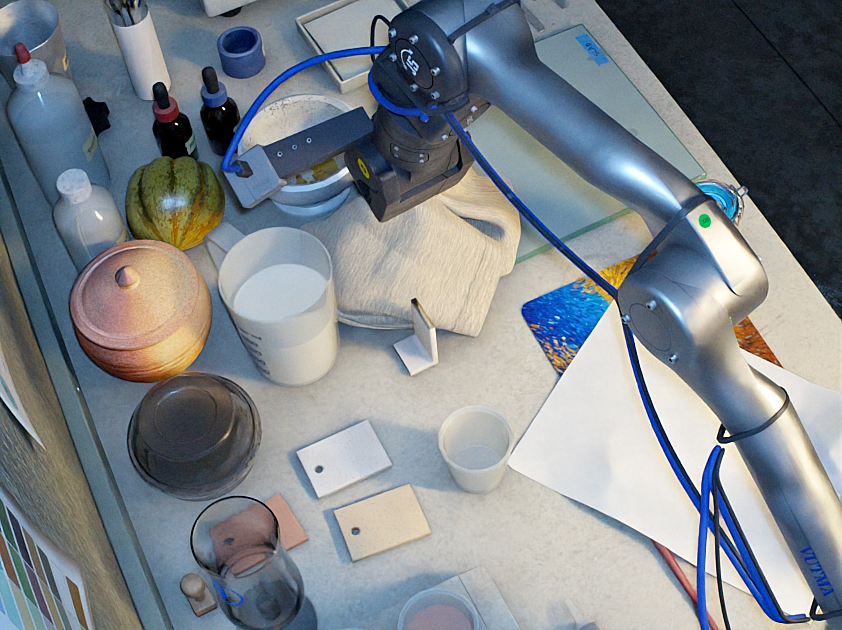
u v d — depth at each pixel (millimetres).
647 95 1361
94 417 1197
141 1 1286
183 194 1221
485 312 1202
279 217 1304
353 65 1391
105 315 1126
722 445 1143
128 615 970
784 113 2498
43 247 1303
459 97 871
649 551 1098
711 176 1301
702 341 776
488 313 1231
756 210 1276
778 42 2598
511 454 1152
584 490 1126
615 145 772
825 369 1179
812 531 836
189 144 1318
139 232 1233
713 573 1083
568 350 1204
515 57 811
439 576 1098
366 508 1128
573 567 1095
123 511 1103
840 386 1169
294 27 1442
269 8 1461
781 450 818
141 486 1157
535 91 799
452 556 1107
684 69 2570
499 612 1044
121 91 1408
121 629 894
